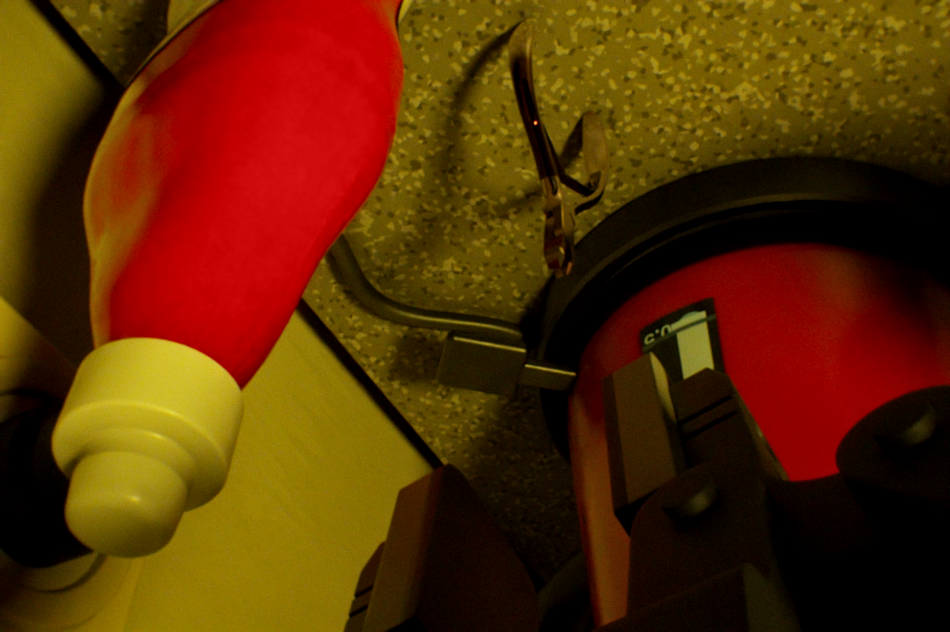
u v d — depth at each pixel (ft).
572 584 1.580
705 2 1.255
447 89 1.340
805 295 1.271
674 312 1.317
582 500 1.364
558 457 1.744
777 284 1.286
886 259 1.320
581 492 1.371
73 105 1.376
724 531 0.322
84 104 1.394
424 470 1.852
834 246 1.321
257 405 1.508
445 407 1.684
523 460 1.752
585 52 1.301
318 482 1.575
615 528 1.249
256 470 1.461
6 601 0.921
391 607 0.404
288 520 1.487
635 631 0.273
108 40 1.318
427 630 0.392
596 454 1.333
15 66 1.308
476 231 1.472
